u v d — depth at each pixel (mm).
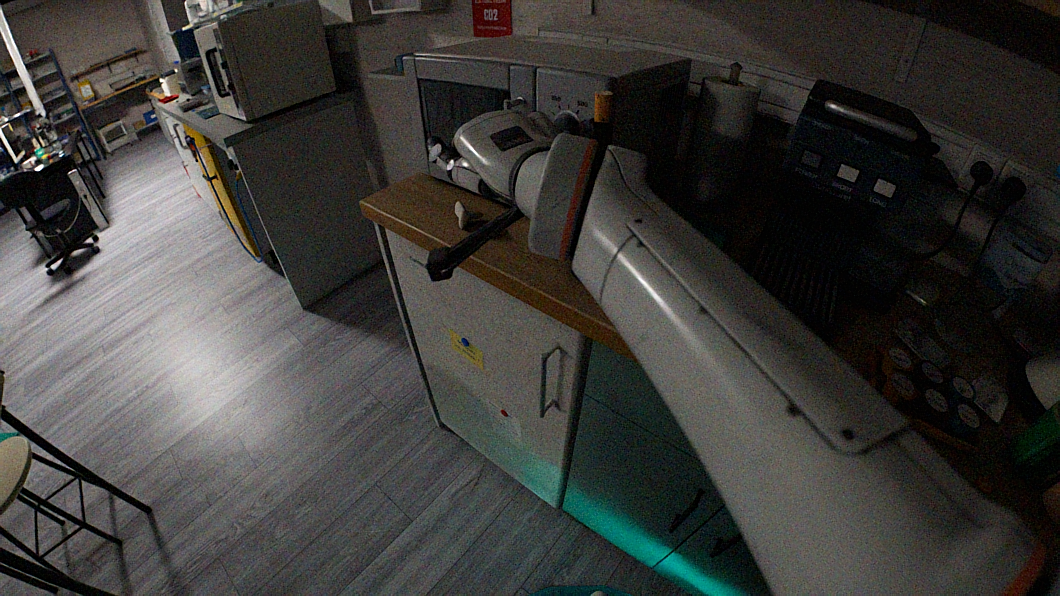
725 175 695
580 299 551
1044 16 229
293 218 1613
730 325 130
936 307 532
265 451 1289
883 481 78
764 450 103
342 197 1775
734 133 638
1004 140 443
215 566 967
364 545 1077
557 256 269
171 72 2625
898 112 349
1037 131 392
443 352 975
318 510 1147
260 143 1349
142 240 2449
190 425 1341
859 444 86
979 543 56
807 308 461
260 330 1744
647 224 185
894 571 63
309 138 1510
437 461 1298
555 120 532
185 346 1657
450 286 769
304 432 1359
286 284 1998
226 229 2472
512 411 907
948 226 588
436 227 691
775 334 125
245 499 1147
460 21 1084
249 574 968
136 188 3292
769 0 603
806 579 81
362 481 1233
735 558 655
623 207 201
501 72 559
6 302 1932
